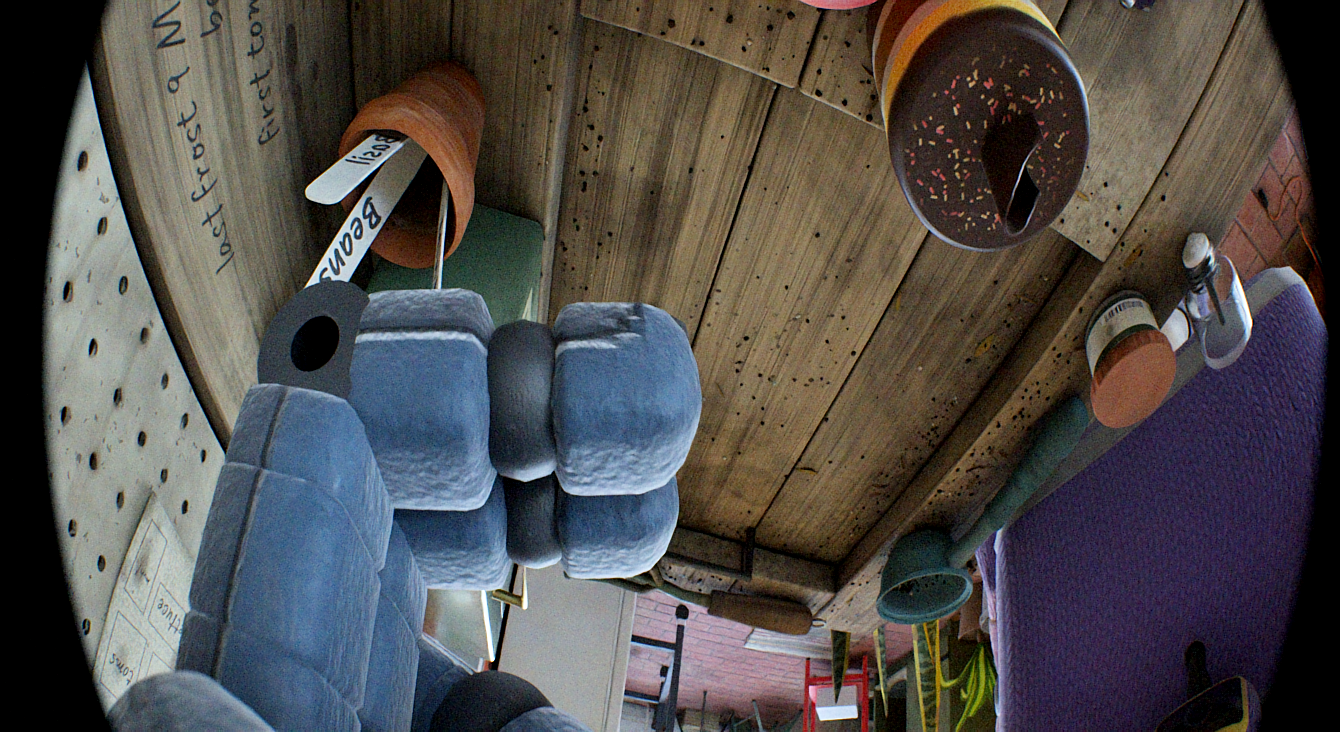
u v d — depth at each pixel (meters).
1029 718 0.382
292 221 0.262
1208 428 0.312
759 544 0.621
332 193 0.186
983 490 0.464
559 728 0.068
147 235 0.145
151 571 0.167
